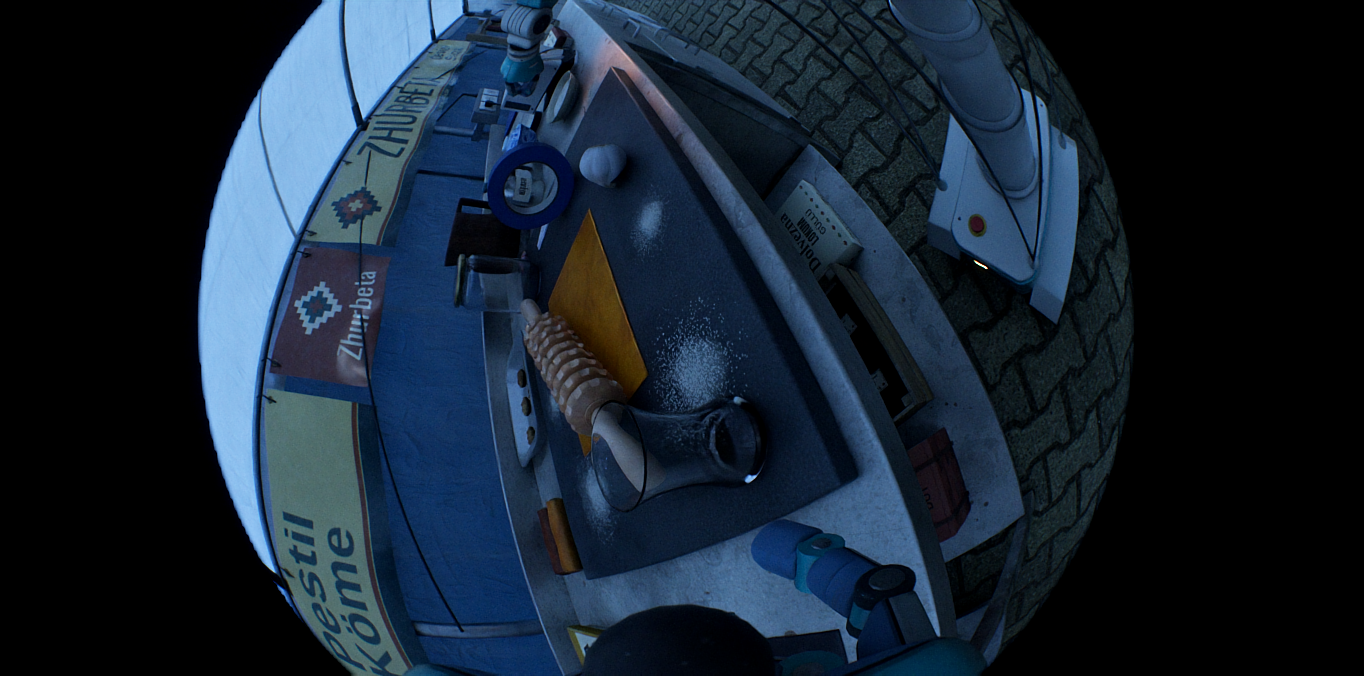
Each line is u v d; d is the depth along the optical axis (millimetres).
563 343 418
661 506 327
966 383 641
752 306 260
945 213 733
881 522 186
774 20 1340
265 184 545
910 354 757
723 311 283
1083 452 373
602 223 456
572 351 403
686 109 420
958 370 662
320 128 890
